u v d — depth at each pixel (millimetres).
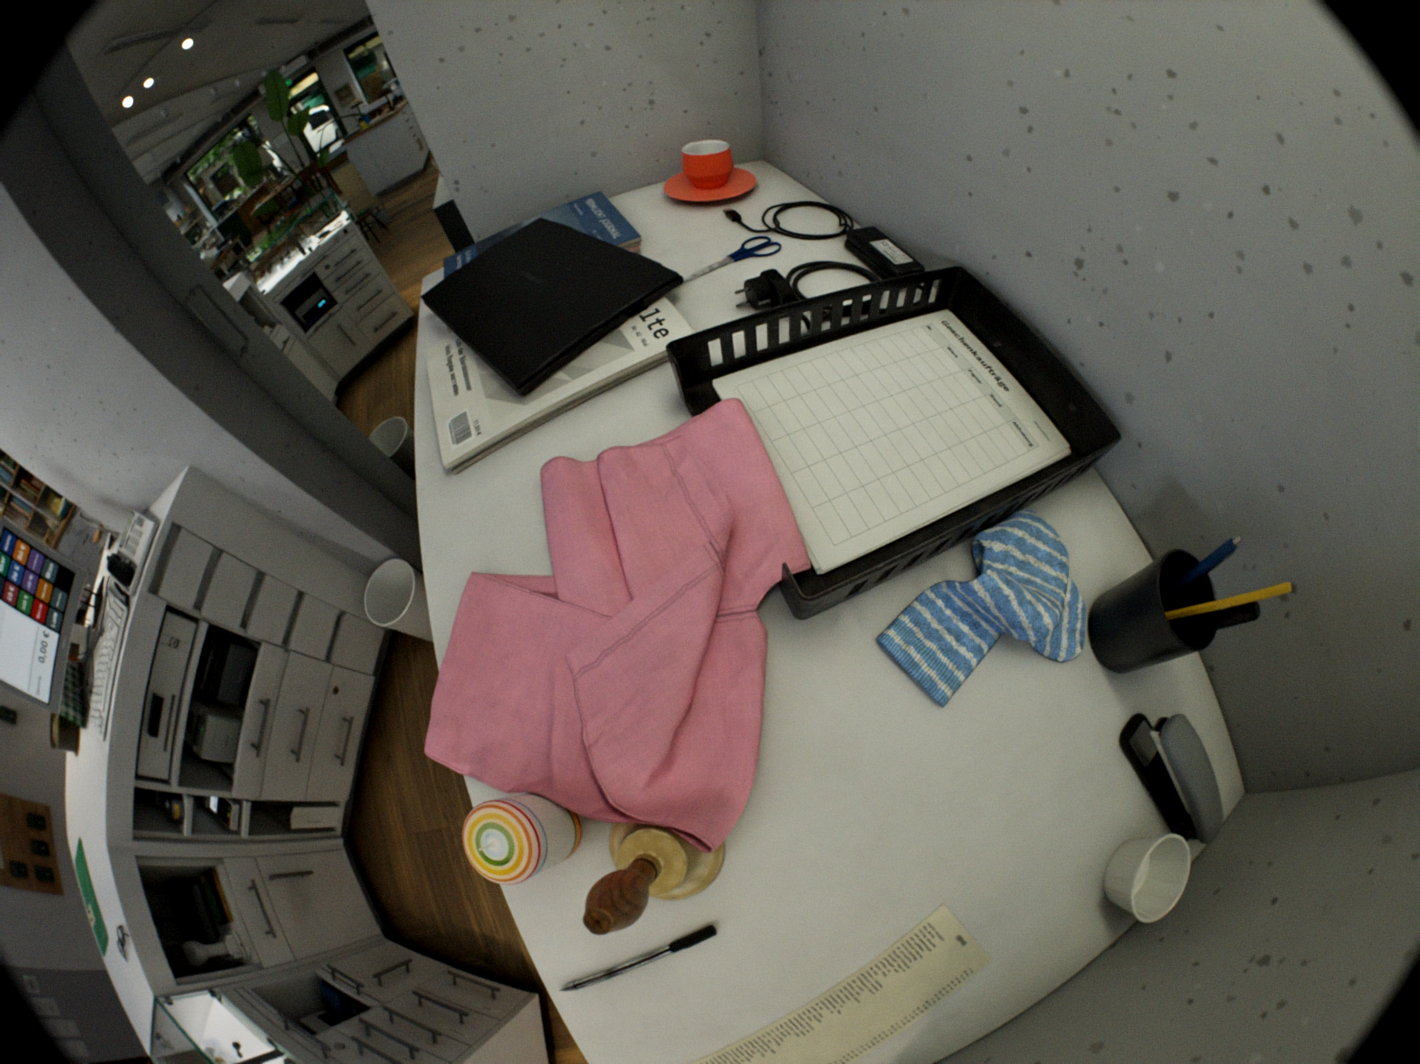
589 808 281
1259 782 195
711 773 299
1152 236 196
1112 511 348
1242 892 123
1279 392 145
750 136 627
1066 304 319
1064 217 267
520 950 978
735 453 379
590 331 438
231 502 733
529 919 268
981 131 285
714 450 388
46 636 265
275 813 896
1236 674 235
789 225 560
